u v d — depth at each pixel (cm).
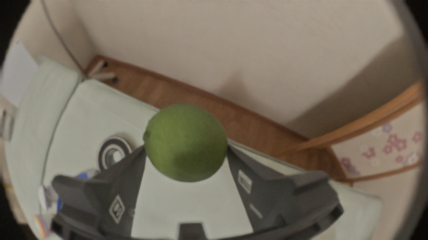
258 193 8.1
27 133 13.6
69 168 16.2
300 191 5.5
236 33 49.9
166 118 9.5
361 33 23.0
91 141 19.1
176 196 19.0
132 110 22.9
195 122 9.7
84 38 71.1
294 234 5.5
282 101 76.1
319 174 5.9
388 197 41.4
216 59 67.4
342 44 31.8
